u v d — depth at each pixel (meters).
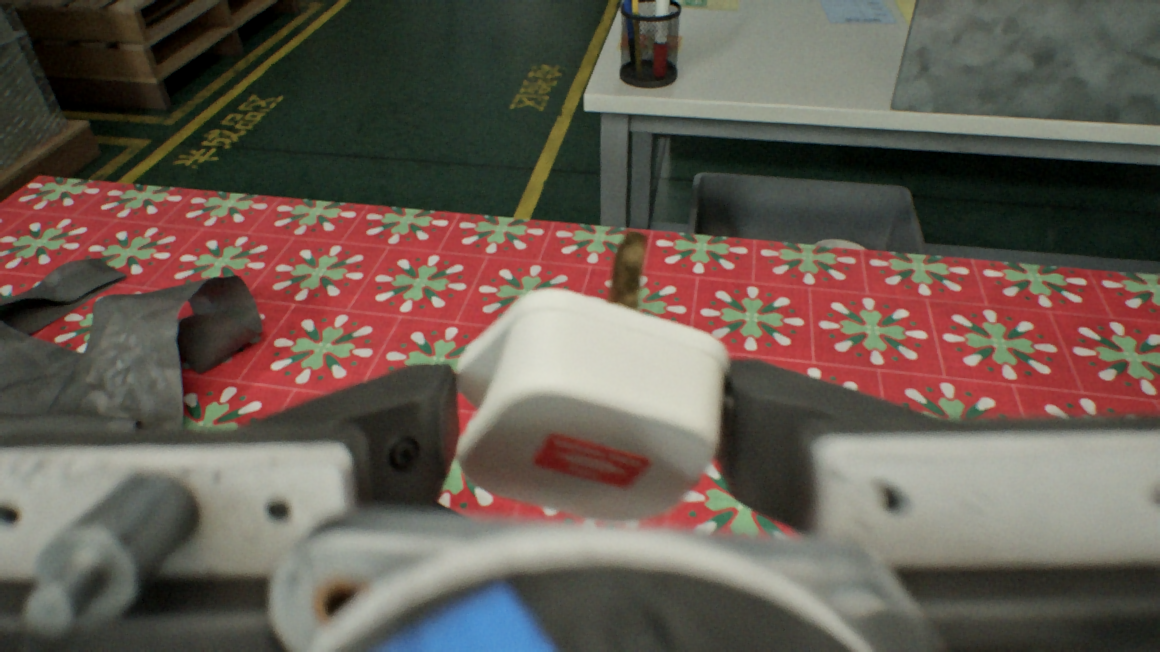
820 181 1.520
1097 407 0.599
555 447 0.137
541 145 2.681
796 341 0.663
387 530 0.067
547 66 3.205
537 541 0.059
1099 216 2.283
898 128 1.036
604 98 1.081
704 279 0.732
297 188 2.488
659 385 0.130
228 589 0.084
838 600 0.063
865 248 1.585
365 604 0.060
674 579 0.054
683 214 2.331
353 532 0.067
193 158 2.652
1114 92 0.963
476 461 0.145
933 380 0.624
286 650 0.080
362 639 0.055
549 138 2.718
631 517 0.158
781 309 0.696
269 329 0.687
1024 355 0.645
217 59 3.328
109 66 2.864
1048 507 0.085
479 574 0.056
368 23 3.633
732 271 0.740
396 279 0.740
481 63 3.243
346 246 0.784
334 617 0.068
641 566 0.055
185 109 2.951
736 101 1.056
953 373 0.630
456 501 0.542
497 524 0.070
